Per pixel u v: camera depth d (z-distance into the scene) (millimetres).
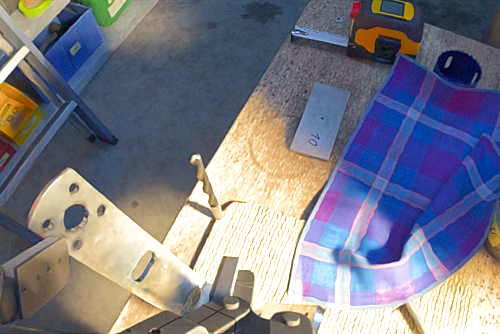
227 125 1391
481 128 400
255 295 344
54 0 1220
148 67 1546
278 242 364
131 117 1442
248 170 404
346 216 361
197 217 386
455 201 361
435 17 1560
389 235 352
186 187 1297
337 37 459
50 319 1132
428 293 331
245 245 365
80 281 1180
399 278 323
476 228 342
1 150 1292
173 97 1466
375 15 397
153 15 1685
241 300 122
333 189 384
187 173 1319
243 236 369
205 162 1332
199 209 389
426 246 342
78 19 1399
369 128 407
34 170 1376
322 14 497
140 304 352
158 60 1558
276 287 346
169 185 1305
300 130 413
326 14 496
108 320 1121
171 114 1432
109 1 1528
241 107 1421
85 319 1126
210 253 364
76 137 1424
